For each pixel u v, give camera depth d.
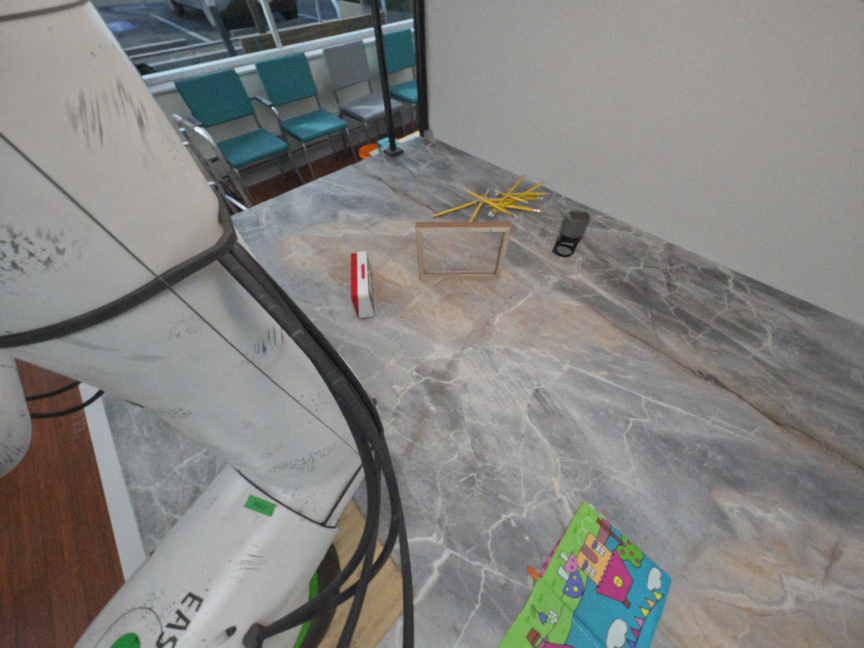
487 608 0.406
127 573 0.438
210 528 0.242
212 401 0.154
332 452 0.248
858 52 0.490
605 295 0.732
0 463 0.282
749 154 0.638
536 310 0.708
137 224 0.096
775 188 0.639
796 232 0.654
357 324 0.694
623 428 0.543
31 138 0.073
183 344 0.126
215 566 0.228
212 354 0.138
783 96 0.566
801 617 0.396
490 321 0.691
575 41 0.742
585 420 0.552
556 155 0.936
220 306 0.132
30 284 0.085
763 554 0.434
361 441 0.154
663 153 0.741
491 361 0.629
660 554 0.436
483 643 0.386
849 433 0.531
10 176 0.072
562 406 0.569
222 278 0.130
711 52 0.598
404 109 3.288
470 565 0.432
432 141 1.254
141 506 0.485
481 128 1.077
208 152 2.393
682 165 0.728
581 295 0.733
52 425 1.445
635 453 0.517
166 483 0.504
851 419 0.545
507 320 0.692
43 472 1.321
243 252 0.124
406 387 0.598
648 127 0.734
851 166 0.556
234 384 0.156
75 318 0.096
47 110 0.074
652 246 0.835
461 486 0.492
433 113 1.198
